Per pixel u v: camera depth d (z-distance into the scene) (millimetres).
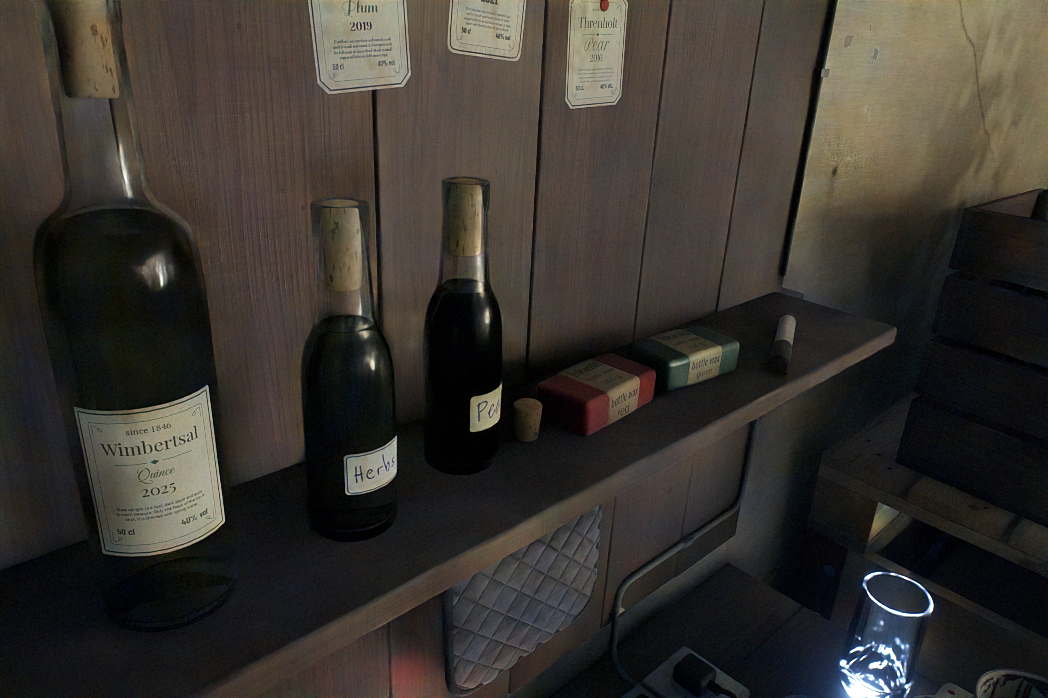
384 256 511
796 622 1035
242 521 451
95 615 376
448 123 513
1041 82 1526
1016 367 1022
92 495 337
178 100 392
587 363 614
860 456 1193
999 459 1063
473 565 442
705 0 658
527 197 586
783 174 847
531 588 681
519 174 572
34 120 352
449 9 486
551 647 824
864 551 1190
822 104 935
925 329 1510
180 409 333
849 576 1220
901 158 1156
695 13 655
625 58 612
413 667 671
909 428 1151
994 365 1041
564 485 504
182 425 336
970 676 1113
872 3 940
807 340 771
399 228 512
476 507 476
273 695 567
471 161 537
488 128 538
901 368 1483
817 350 747
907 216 1248
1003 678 762
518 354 636
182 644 361
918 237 1315
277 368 482
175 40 382
